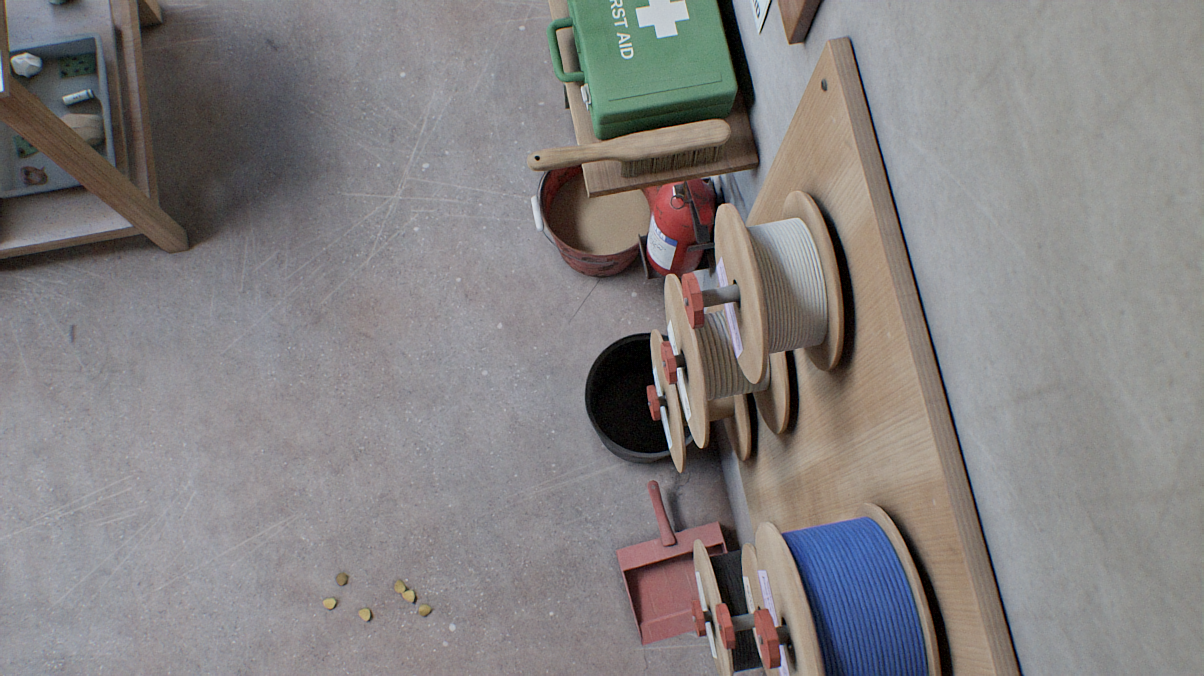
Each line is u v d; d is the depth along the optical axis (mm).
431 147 2560
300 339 2458
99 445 2406
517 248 2504
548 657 2304
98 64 2340
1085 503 745
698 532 2306
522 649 2308
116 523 2369
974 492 944
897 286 985
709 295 1180
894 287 985
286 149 2559
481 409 2422
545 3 2641
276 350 2453
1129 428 670
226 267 2496
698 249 1855
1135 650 714
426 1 2643
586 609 2326
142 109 2400
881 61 973
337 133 2568
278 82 2596
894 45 935
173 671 2300
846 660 1016
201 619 2323
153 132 2569
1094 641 768
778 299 1128
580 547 2355
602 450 2400
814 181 1172
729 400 1820
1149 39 576
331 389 2432
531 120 2574
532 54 2611
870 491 1180
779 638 1101
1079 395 726
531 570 2344
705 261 2051
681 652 2305
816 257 1132
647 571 2338
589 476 2388
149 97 2589
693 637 2312
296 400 2427
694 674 2295
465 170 2547
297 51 2614
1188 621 645
